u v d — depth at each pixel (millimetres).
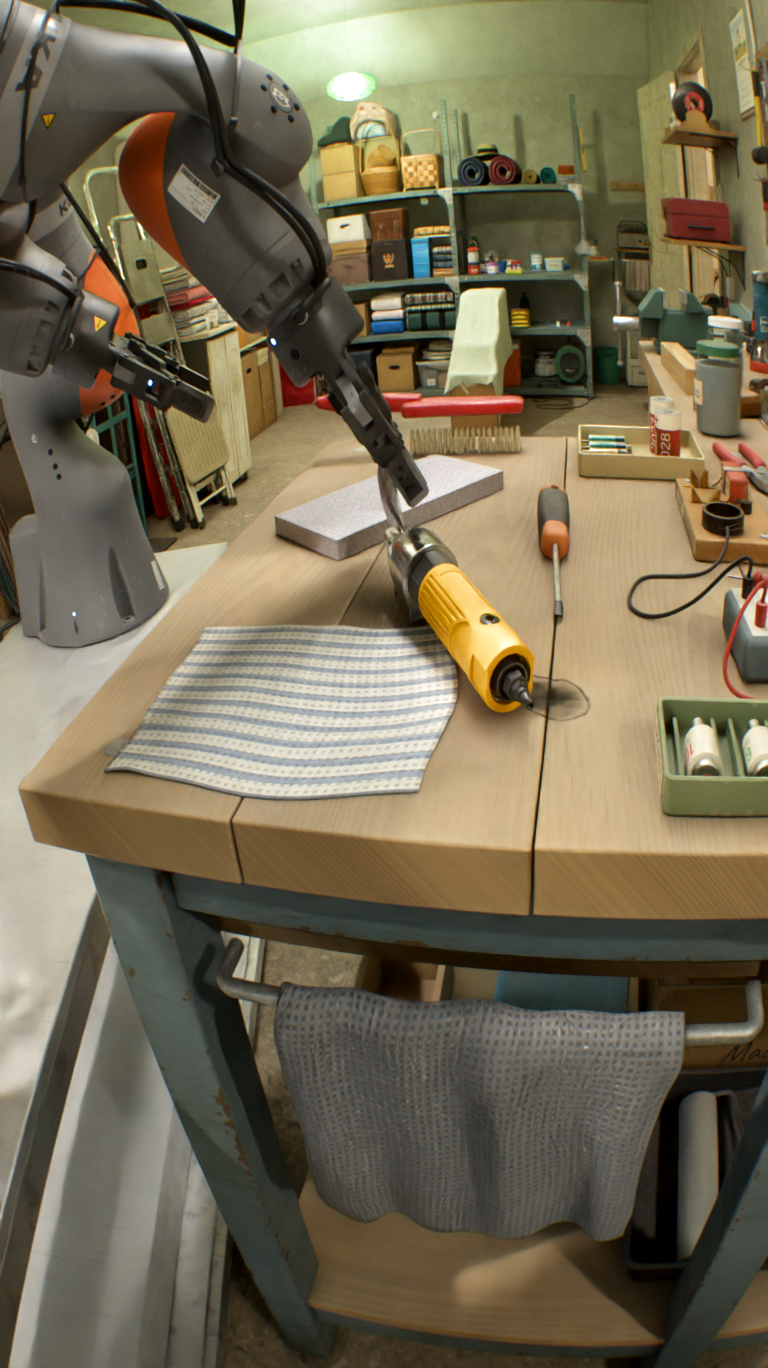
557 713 494
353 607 653
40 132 418
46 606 1140
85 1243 794
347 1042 476
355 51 5244
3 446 3134
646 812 405
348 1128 516
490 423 4707
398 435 620
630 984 1159
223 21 4416
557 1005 967
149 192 530
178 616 680
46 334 618
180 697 558
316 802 447
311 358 594
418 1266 822
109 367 657
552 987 993
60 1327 680
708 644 542
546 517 705
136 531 1176
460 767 460
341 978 1519
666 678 512
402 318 5702
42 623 1171
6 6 362
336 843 425
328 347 591
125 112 441
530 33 4857
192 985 552
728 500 718
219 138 474
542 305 6031
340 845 425
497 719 496
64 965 607
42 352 628
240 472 4420
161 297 3788
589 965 526
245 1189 665
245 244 547
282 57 5322
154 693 571
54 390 1021
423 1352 870
